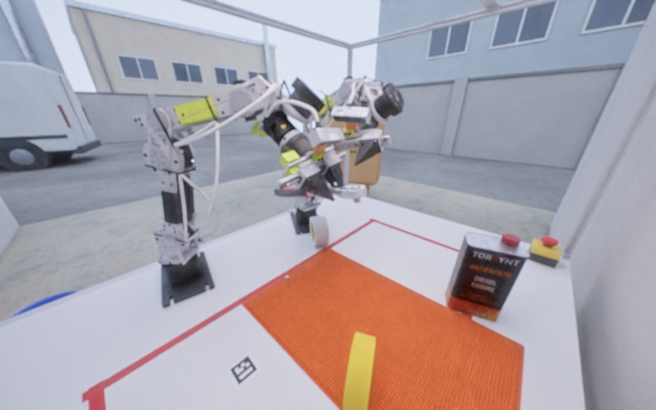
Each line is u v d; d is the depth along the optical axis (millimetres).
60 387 403
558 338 479
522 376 409
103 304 578
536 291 603
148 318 537
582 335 659
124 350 465
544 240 698
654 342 386
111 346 473
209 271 679
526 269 687
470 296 515
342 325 511
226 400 382
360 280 647
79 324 524
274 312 546
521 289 610
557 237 1700
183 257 621
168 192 521
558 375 412
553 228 2090
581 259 943
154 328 512
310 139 393
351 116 498
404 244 823
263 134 499
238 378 413
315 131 382
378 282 638
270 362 439
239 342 478
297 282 642
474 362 433
